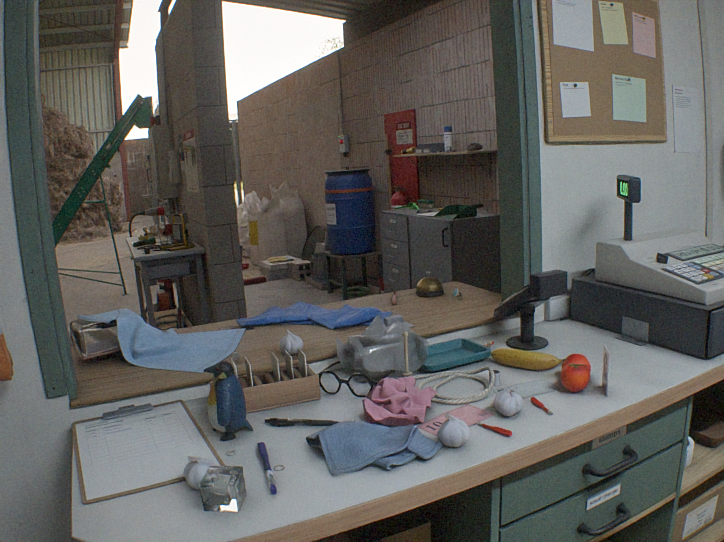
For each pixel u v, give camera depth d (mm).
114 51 15583
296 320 1489
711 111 1739
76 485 807
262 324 1480
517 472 915
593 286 1417
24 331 982
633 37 1514
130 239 4610
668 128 1654
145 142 18780
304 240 7758
